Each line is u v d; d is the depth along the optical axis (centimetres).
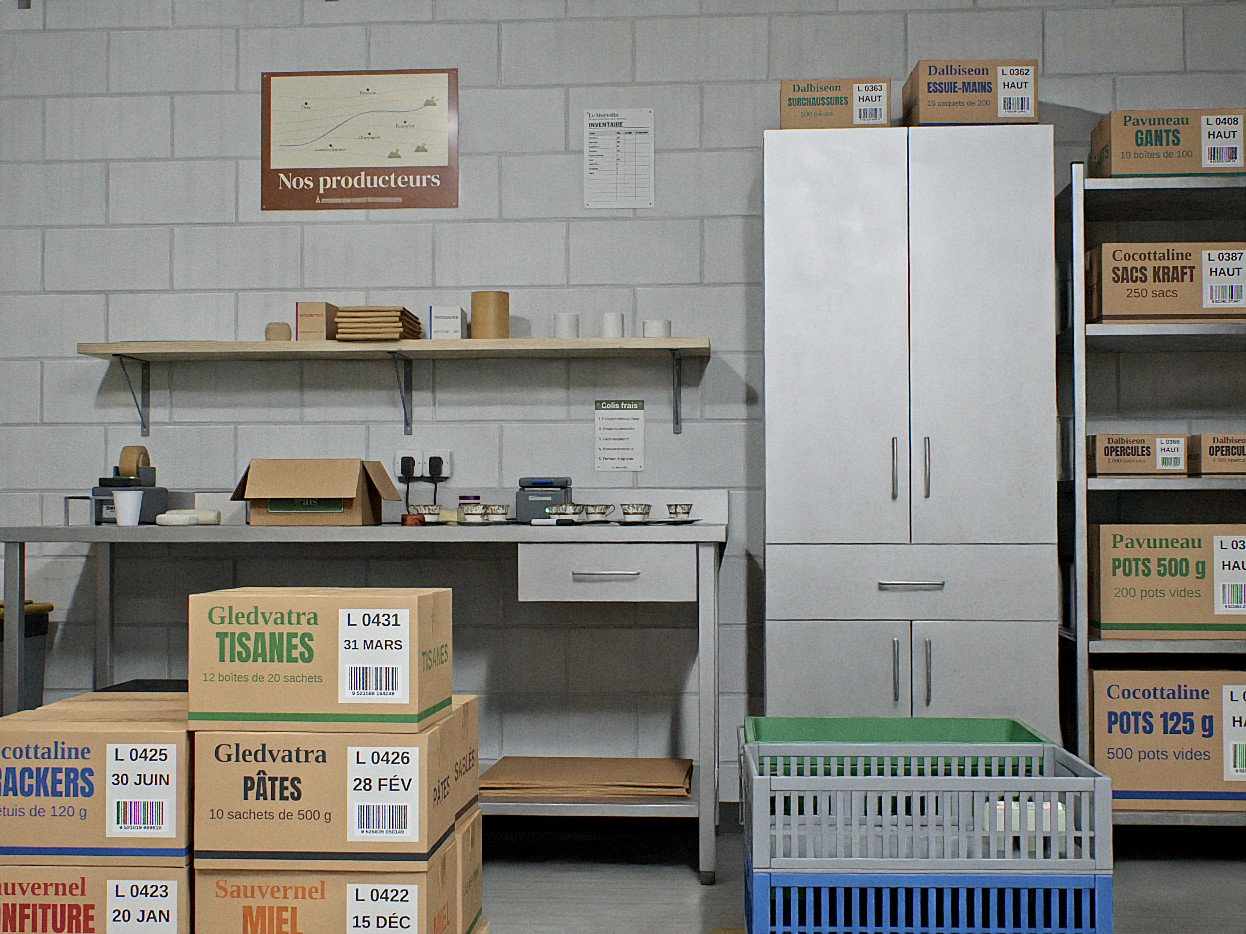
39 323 504.8
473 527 420.5
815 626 437.5
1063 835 278.4
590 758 469.9
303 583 496.8
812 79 490.0
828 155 440.6
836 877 279.2
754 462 488.1
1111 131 442.7
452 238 496.4
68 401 503.5
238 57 502.6
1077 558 430.4
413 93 497.9
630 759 467.9
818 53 490.0
